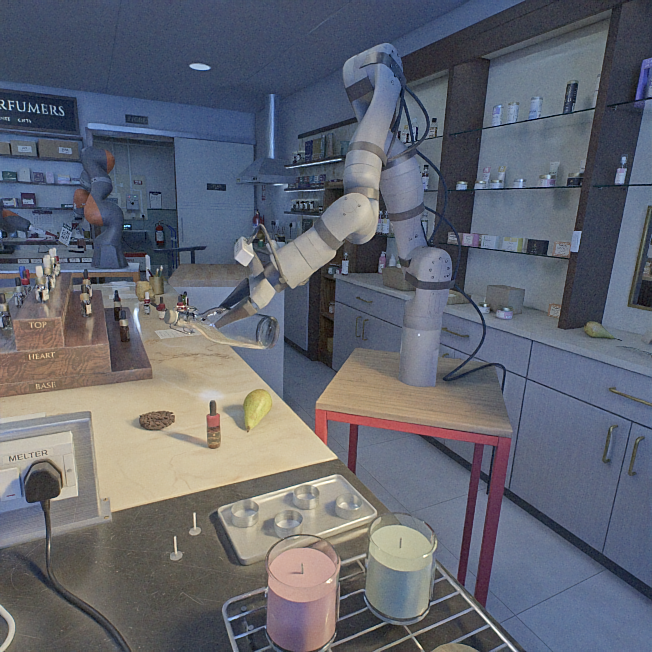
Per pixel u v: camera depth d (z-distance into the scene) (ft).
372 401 3.295
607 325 6.859
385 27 10.157
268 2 9.123
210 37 11.142
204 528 1.994
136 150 29.141
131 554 1.832
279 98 16.711
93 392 3.368
